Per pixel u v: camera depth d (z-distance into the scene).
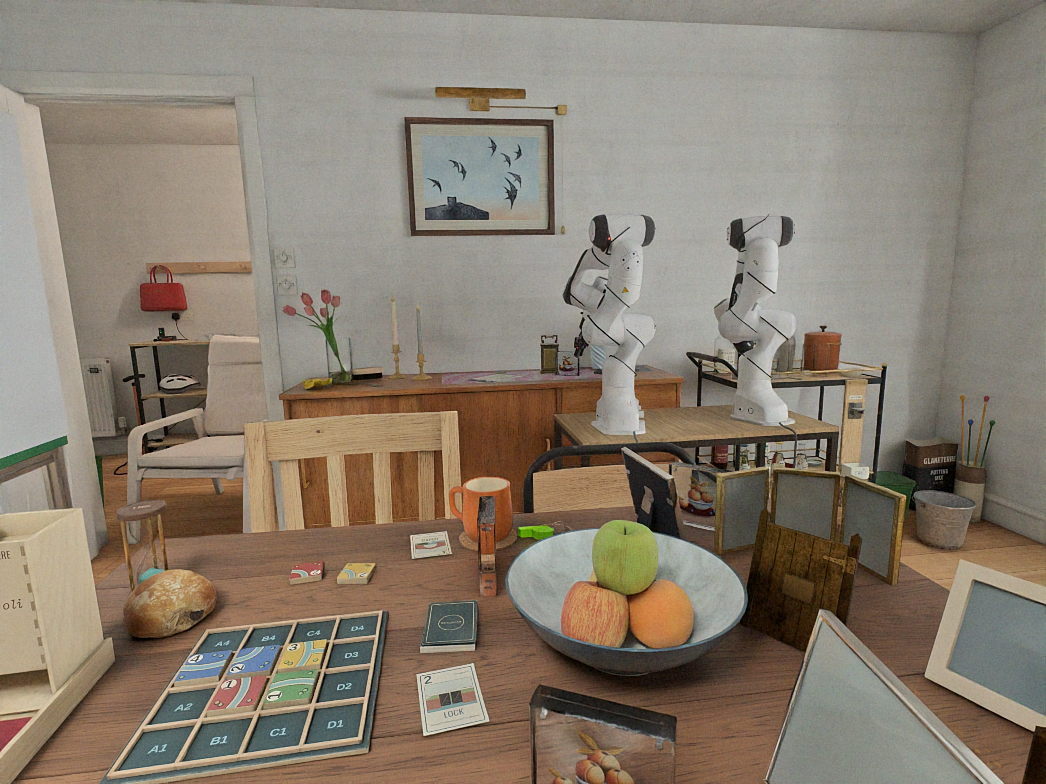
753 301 1.871
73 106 2.336
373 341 2.530
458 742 0.505
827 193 2.688
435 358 2.579
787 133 2.614
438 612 0.698
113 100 2.277
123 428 4.166
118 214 3.998
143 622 0.658
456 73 2.385
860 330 2.833
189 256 4.105
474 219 2.491
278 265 2.415
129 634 0.682
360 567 0.819
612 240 1.729
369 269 2.475
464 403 2.184
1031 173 2.441
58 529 0.556
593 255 1.948
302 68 2.306
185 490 3.395
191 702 0.554
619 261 1.723
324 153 2.372
